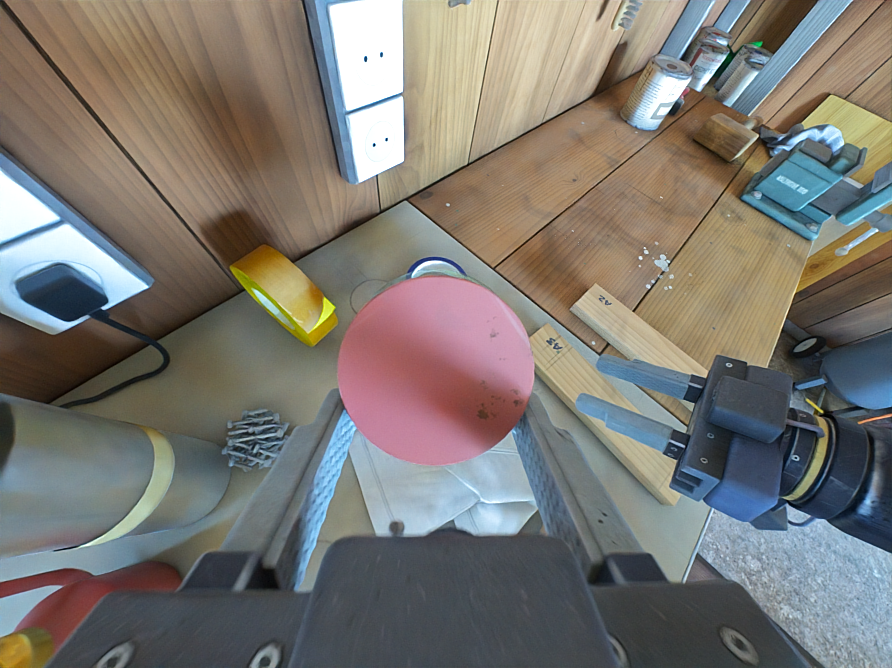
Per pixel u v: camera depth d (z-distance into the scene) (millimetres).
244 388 363
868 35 1027
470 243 518
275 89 296
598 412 261
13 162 195
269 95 296
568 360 412
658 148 746
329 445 97
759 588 1130
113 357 356
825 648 1062
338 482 329
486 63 475
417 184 553
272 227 397
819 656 1049
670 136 783
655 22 815
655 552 333
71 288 232
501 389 108
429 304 102
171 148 268
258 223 379
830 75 1133
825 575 1176
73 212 234
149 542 286
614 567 65
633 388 425
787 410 187
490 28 434
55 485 158
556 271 511
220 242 359
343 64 289
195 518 288
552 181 628
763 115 1318
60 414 174
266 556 65
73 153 227
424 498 330
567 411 398
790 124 1279
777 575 1157
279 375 376
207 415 345
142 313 347
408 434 109
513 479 329
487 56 467
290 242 434
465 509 317
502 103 572
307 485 82
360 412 107
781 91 1242
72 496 167
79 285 235
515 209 573
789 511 1278
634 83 913
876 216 591
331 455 99
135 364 361
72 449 168
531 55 538
